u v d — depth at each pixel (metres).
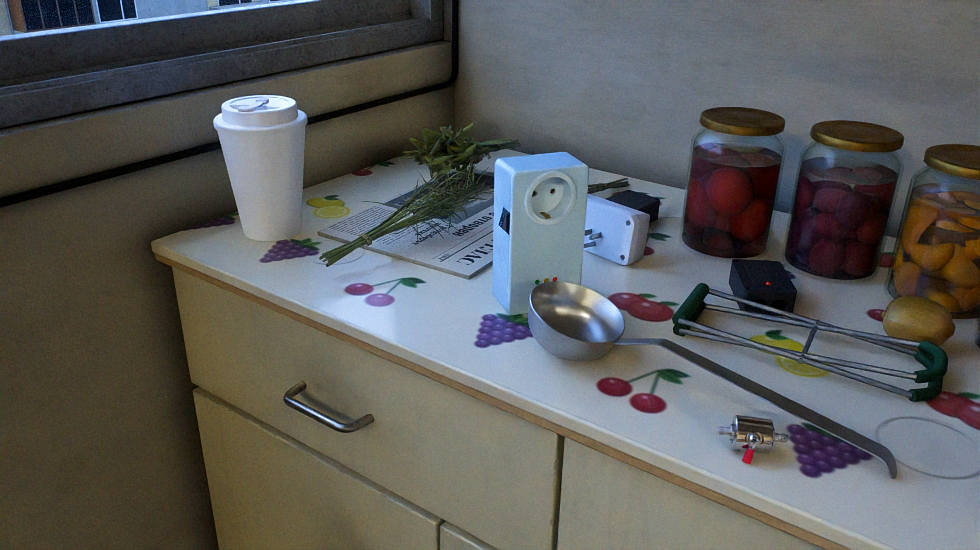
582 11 1.118
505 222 0.729
